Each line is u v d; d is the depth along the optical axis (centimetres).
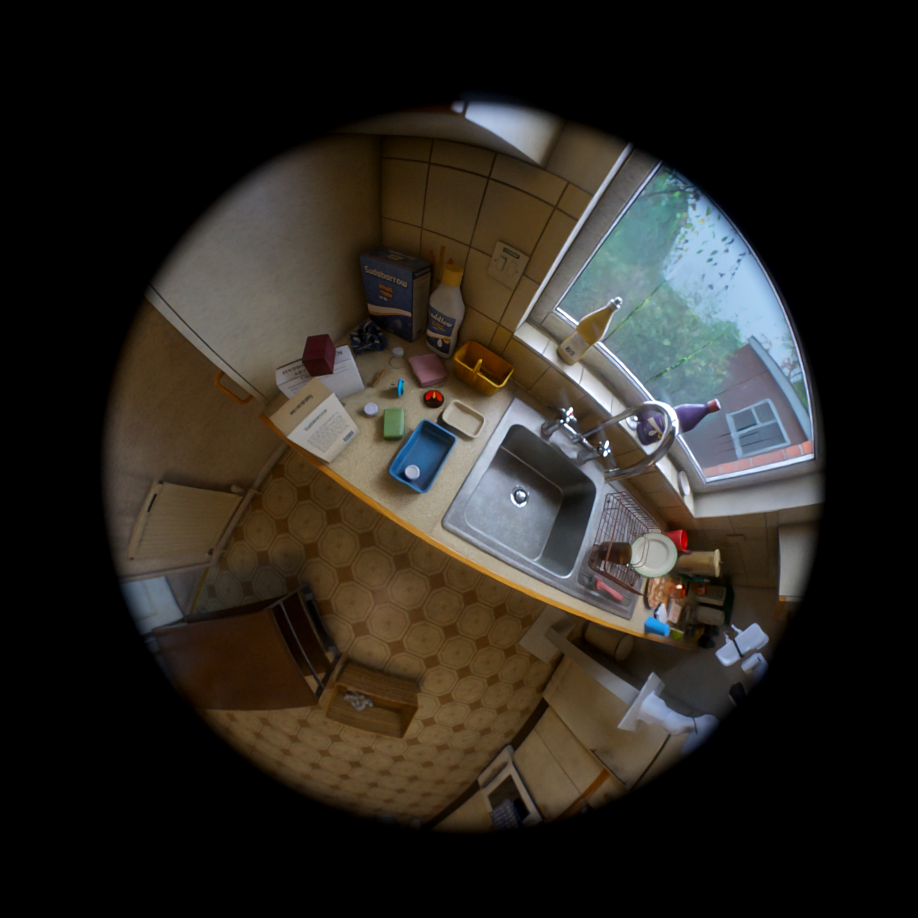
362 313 50.1
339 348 35.3
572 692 90.9
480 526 63.7
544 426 58.3
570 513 66.3
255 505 97.8
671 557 43.3
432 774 66.1
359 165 13.3
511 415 57.3
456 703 96.8
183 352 28.5
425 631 109.1
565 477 68.0
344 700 75.6
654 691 43.3
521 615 127.9
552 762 54.4
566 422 48.3
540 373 53.4
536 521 69.7
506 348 52.0
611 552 56.5
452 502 46.0
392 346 53.0
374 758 63.2
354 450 43.0
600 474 62.3
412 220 27.9
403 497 43.6
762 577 39.9
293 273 24.0
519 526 67.4
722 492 47.7
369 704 80.5
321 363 29.9
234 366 25.1
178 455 41.1
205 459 56.2
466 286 40.2
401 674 95.8
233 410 62.5
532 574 46.5
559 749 60.8
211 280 11.3
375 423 46.0
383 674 91.3
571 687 94.8
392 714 80.2
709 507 51.5
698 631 58.8
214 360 20.3
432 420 50.3
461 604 120.1
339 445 39.8
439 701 94.8
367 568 110.9
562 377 50.2
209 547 66.7
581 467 60.3
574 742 59.3
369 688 74.6
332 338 46.7
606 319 34.1
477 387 55.0
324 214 18.6
